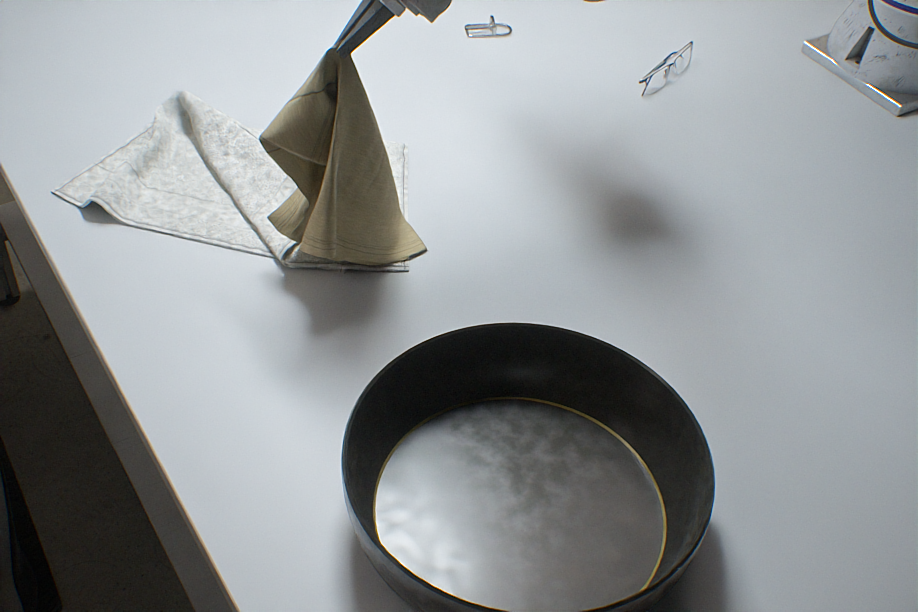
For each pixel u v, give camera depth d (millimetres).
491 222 1363
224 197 1364
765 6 1776
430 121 1506
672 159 1473
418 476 1079
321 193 1156
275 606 977
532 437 1121
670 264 1325
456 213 1371
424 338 1218
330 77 1120
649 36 1692
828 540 1057
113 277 1260
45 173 1385
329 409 1139
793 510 1080
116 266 1273
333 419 1130
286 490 1065
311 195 1242
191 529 1047
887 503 1091
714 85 1605
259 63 1585
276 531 1032
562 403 1152
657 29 1708
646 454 1104
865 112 1576
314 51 1614
